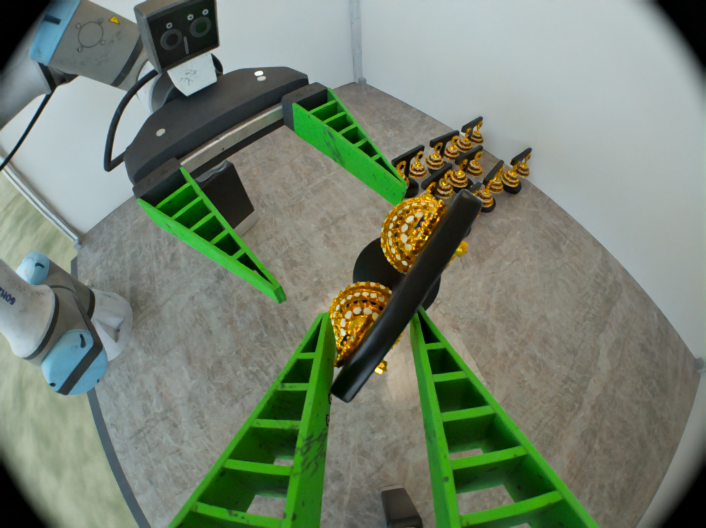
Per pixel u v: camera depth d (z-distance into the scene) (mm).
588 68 282
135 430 315
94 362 234
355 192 520
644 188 309
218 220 120
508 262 434
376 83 723
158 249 480
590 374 329
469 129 497
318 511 56
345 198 514
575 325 371
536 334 371
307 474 54
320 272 440
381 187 147
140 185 120
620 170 336
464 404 73
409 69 597
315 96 160
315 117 148
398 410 335
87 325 240
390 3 486
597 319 371
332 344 104
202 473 292
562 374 336
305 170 559
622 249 403
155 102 150
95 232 522
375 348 81
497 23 354
